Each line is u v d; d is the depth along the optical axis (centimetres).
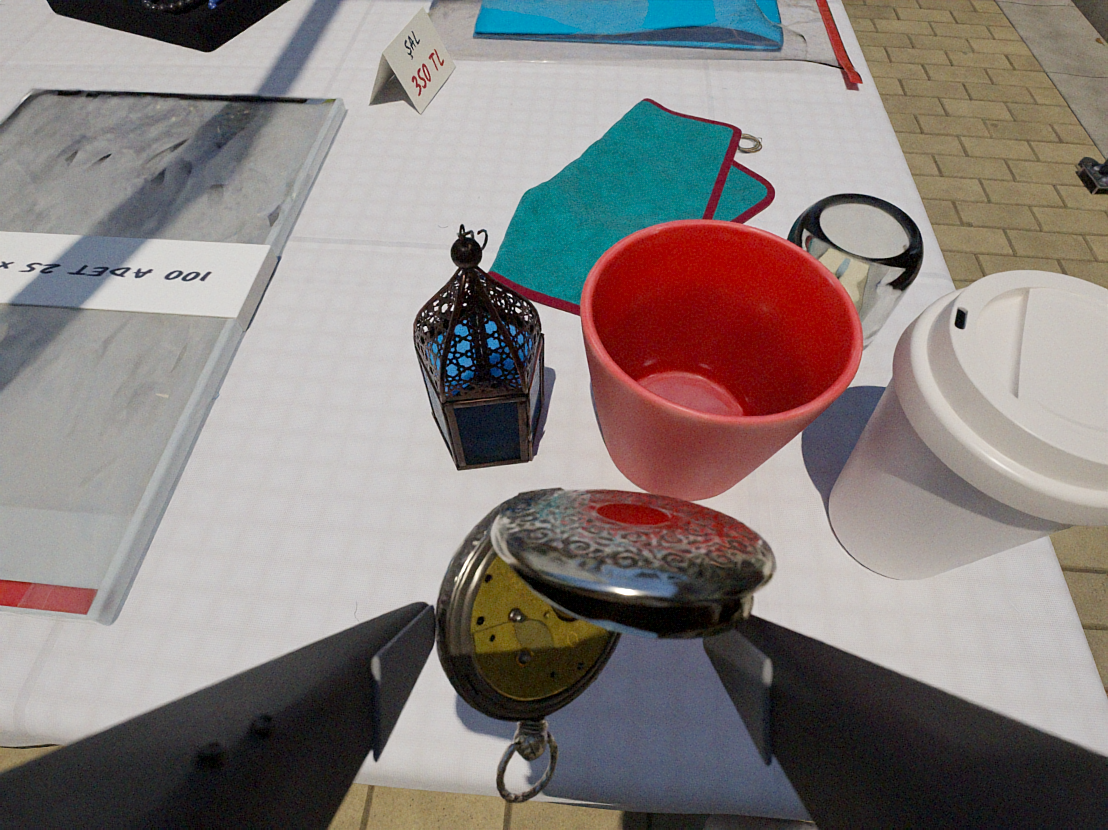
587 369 34.4
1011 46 203.1
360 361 34.6
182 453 30.8
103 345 33.8
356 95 49.5
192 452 31.5
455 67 51.8
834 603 27.2
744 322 29.5
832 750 6.9
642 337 30.9
